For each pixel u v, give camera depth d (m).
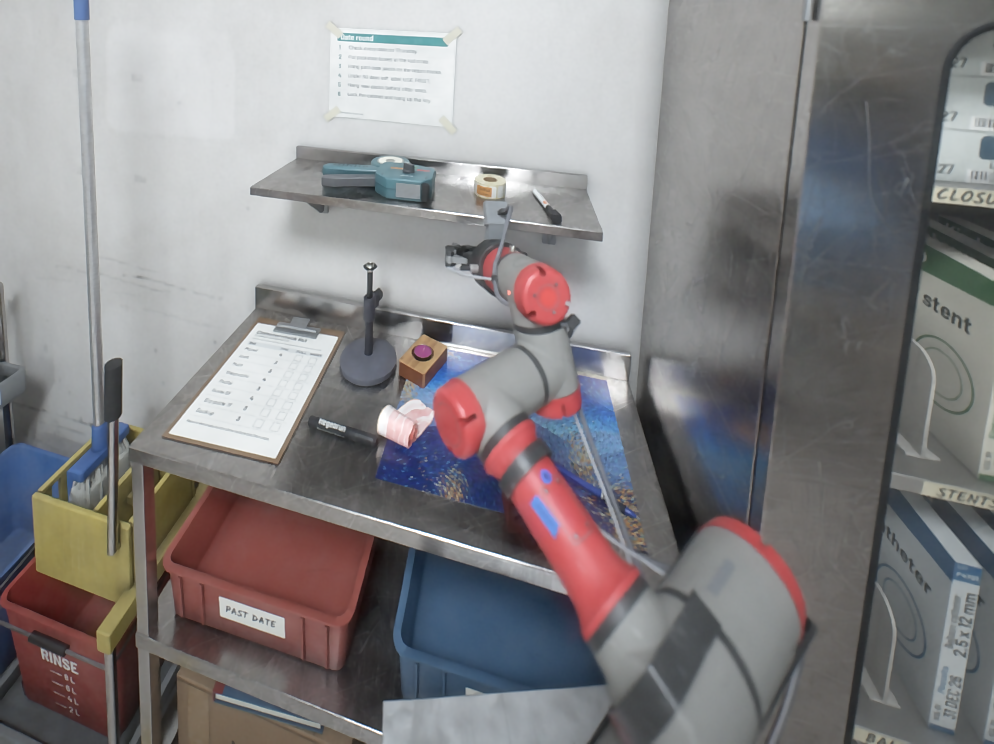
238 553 0.931
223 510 0.986
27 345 1.376
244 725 0.823
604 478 0.472
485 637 0.816
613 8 0.908
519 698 0.565
